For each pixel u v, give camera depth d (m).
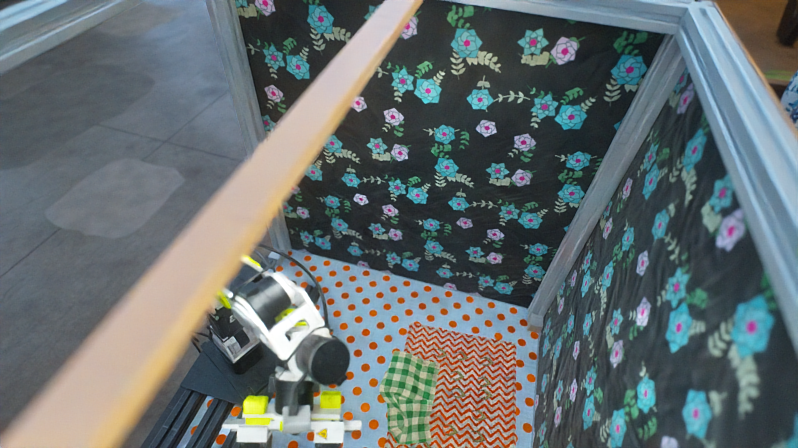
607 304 0.754
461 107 0.861
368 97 0.903
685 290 0.512
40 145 2.854
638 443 0.536
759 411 0.355
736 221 0.446
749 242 0.418
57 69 3.535
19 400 1.742
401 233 1.190
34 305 2.040
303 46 0.859
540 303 1.184
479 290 1.281
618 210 0.813
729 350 0.409
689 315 0.491
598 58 0.726
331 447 0.621
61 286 2.119
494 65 0.782
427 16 0.752
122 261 2.240
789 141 0.383
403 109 0.901
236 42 0.863
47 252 2.257
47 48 0.514
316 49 0.856
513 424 1.044
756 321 0.383
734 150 0.413
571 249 1.018
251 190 0.283
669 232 0.588
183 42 3.973
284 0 0.801
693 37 0.566
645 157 0.741
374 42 0.444
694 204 0.539
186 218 2.469
